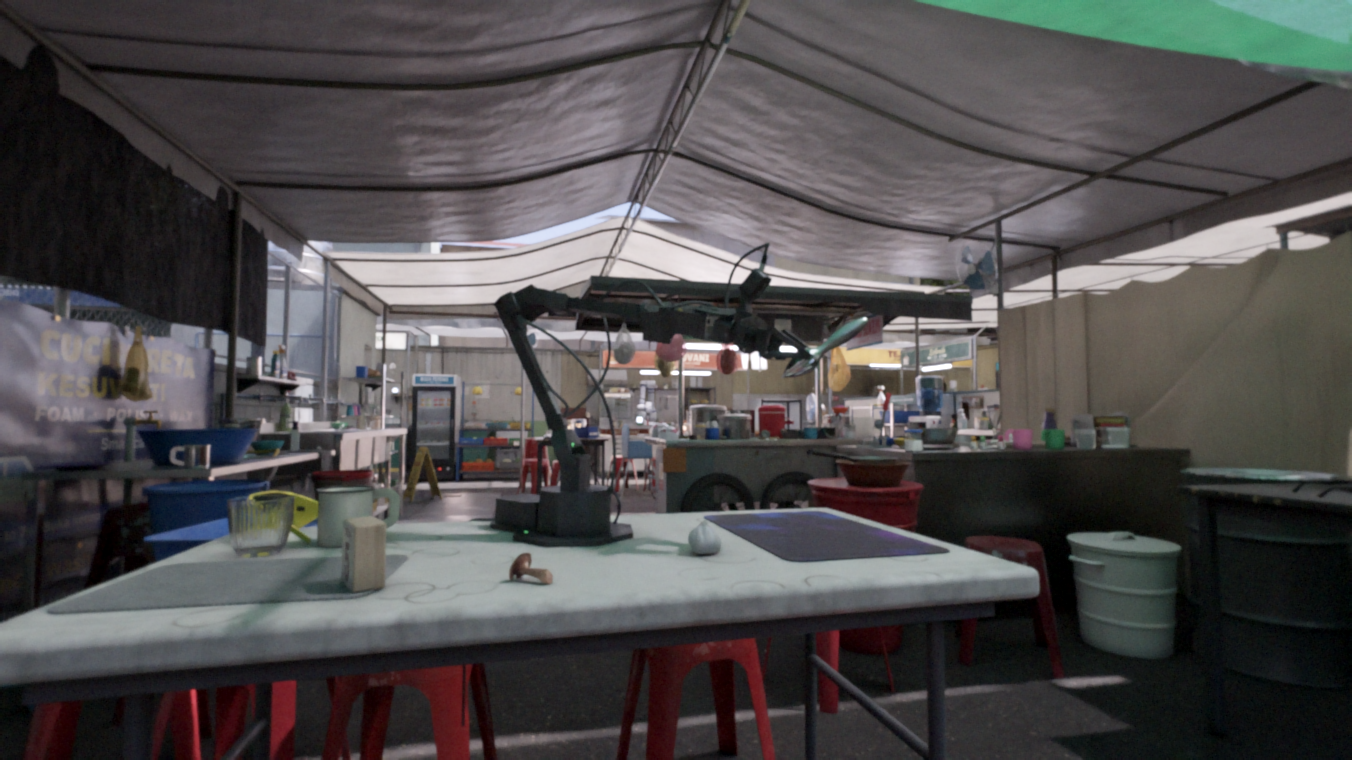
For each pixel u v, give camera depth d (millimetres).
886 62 3059
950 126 3429
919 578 796
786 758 1690
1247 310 2902
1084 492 2952
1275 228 4872
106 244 2738
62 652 568
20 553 2361
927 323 9733
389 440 5385
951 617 839
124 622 613
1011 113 3190
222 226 3735
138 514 2461
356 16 2356
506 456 10877
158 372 3178
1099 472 2978
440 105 3096
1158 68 2717
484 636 658
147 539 1286
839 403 13438
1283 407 2771
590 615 687
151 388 3118
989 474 2836
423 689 1273
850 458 2545
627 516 1285
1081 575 2568
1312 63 2378
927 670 902
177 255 3248
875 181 4178
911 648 2504
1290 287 2726
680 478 4367
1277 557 2198
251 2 2236
